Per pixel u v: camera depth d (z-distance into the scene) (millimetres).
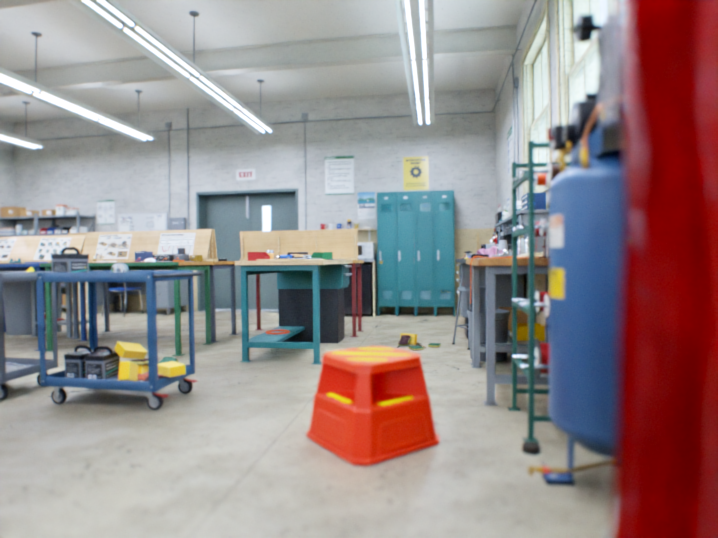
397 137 8152
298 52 6180
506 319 4243
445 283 7637
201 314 8241
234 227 8920
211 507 1739
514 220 2832
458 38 5867
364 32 5903
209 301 5261
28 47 6033
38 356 4559
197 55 6395
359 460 2099
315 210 8397
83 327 5491
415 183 8119
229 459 2174
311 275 5266
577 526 1577
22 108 8451
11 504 1726
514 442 2343
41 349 2955
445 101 8016
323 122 8342
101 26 5574
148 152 8863
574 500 1754
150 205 8878
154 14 5346
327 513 1698
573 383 1763
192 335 3298
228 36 5948
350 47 6075
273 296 8832
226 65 6334
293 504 1764
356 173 8273
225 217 8943
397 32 5909
